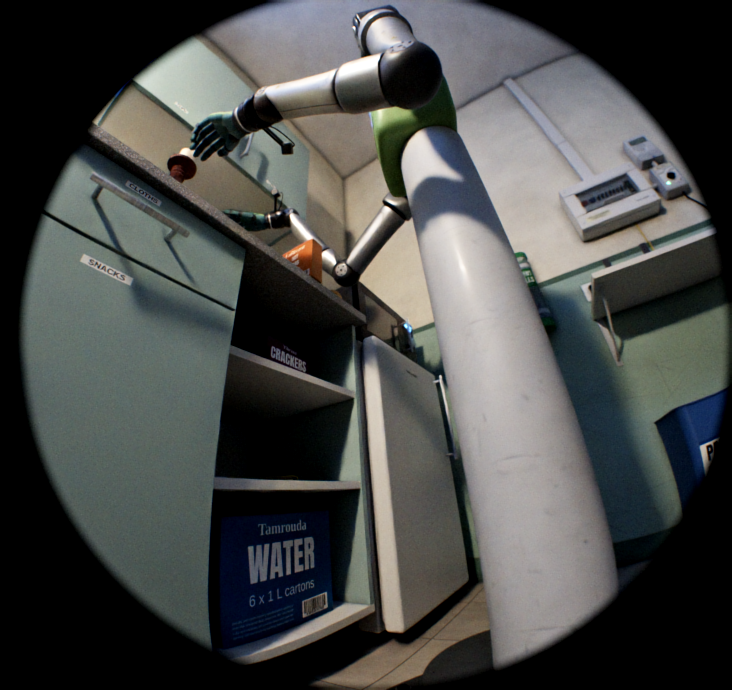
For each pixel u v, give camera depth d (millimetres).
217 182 1086
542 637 234
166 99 819
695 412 683
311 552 632
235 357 591
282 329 987
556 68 1817
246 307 865
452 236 470
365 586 662
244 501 966
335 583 702
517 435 323
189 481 412
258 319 924
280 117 591
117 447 348
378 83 411
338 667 534
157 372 425
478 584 1057
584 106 1591
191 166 719
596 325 1202
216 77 1069
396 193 764
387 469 802
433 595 775
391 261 1983
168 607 316
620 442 1017
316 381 759
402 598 664
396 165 695
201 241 567
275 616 499
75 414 318
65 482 281
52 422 292
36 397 282
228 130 633
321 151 2435
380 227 973
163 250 492
